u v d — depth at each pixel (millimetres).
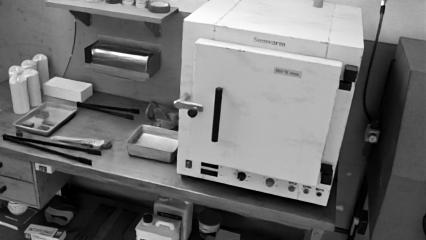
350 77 1416
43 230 2366
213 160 1676
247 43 1508
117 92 2473
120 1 2186
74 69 2479
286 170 1615
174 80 2350
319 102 1469
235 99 1542
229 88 1530
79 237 2391
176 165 1927
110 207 2618
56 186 2194
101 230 2466
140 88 2424
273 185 1732
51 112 2239
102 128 2149
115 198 2827
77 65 2462
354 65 1448
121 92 2467
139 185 1832
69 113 2244
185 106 1581
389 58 2019
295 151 1571
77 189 2878
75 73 2489
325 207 1756
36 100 2277
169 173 1872
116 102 2399
